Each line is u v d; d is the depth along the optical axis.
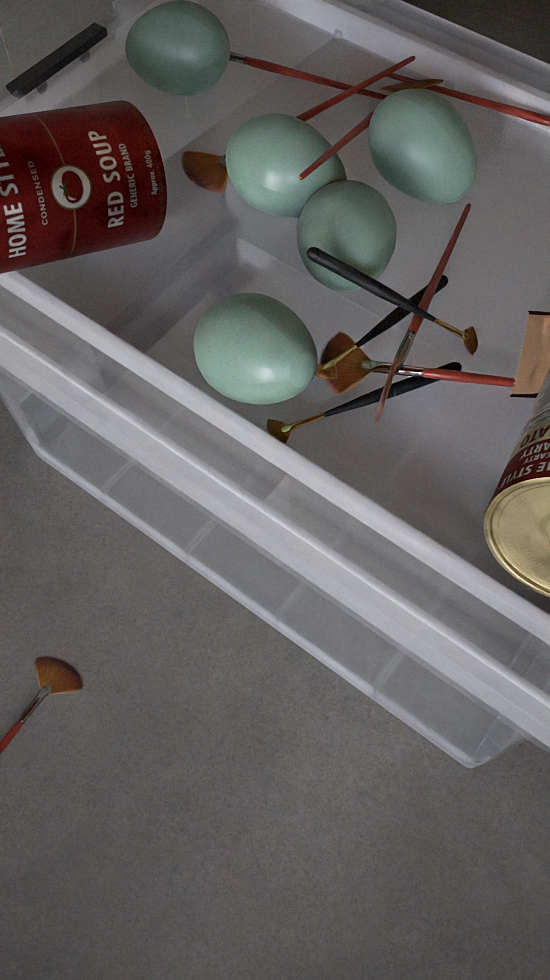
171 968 0.617
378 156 0.552
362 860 0.650
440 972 0.614
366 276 0.483
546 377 0.446
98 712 0.705
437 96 0.541
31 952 0.622
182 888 0.642
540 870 0.646
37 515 0.793
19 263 0.493
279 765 0.684
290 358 0.447
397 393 0.496
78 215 0.487
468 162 0.544
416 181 0.548
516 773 0.680
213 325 0.461
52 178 0.471
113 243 0.522
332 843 0.656
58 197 0.476
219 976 0.614
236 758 0.687
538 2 1.165
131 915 0.633
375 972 0.615
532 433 0.401
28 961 0.620
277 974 0.615
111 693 0.713
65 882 0.644
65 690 0.712
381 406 0.475
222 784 0.678
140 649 0.731
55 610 0.749
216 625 0.741
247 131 0.530
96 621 0.743
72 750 0.691
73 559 0.772
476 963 0.617
